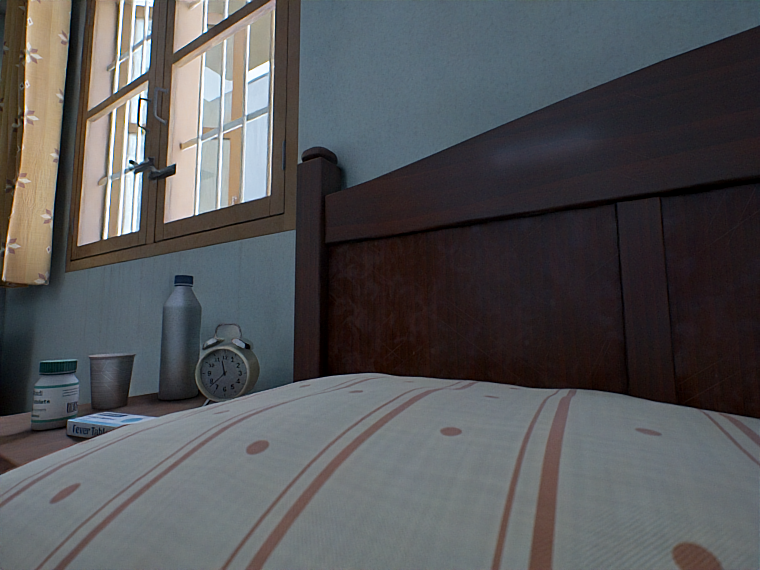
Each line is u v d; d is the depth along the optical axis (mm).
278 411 194
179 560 112
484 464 129
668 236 404
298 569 100
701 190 393
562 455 129
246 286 833
